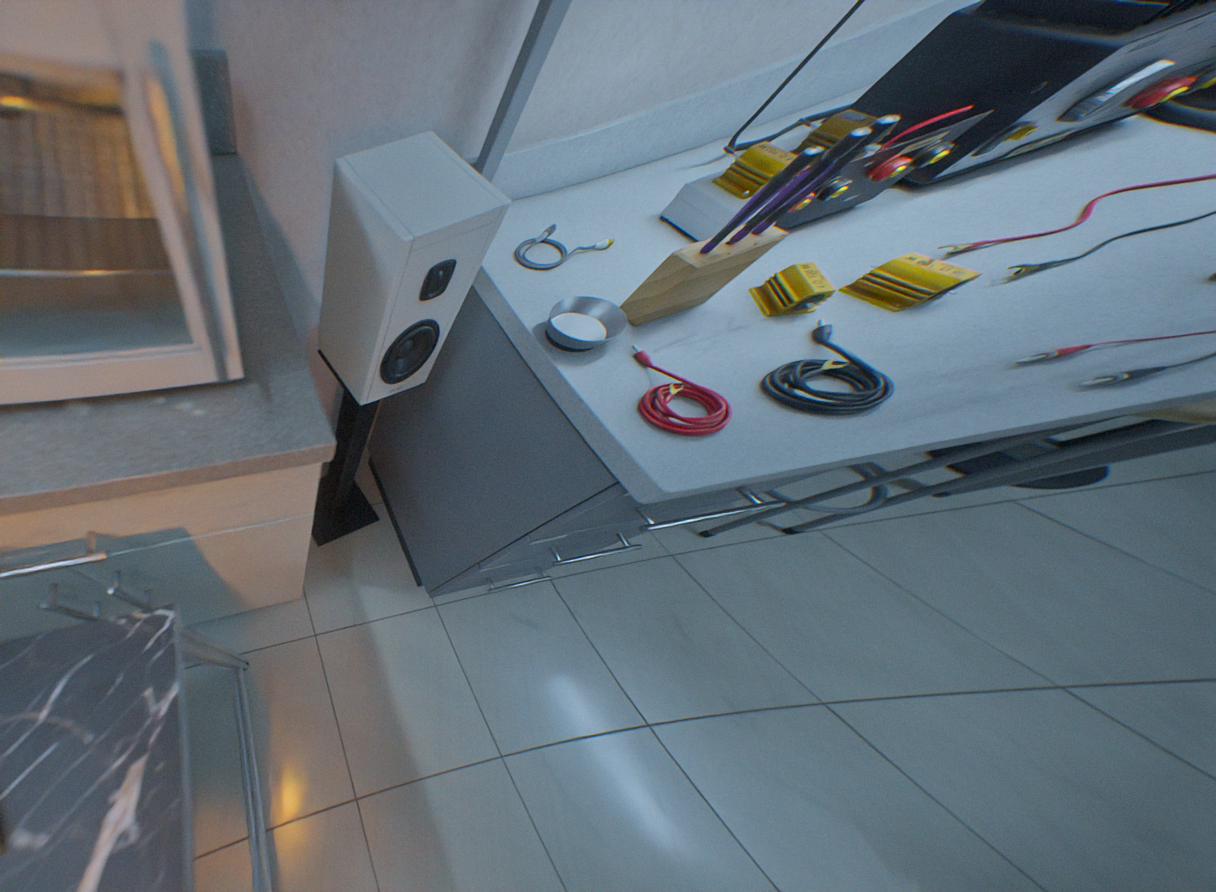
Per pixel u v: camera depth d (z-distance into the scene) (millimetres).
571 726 1046
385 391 682
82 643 336
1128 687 1181
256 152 600
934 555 1320
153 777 293
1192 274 568
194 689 1048
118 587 537
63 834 280
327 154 623
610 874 926
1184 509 1397
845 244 633
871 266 587
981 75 641
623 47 651
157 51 190
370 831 924
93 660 330
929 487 1140
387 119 612
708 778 1020
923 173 663
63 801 287
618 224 689
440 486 918
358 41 550
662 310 566
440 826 935
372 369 610
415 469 1031
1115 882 1018
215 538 528
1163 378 507
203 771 964
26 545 425
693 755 1039
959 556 1320
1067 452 1028
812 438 481
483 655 1118
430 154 519
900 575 1288
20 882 271
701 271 523
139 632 342
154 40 188
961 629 1223
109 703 315
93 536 423
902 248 621
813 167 478
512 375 629
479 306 677
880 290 578
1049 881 1006
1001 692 1158
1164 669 1204
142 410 350
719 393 515
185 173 191
